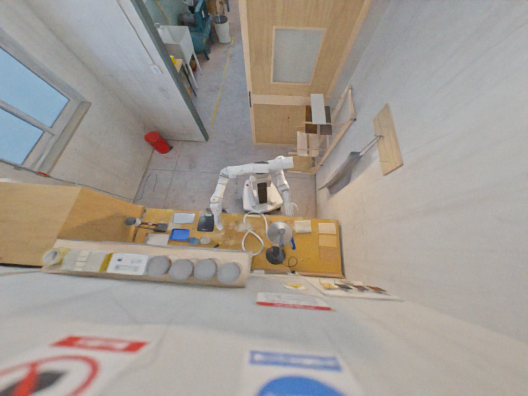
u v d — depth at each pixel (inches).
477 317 24.08
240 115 132.54
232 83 145.22
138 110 98.66
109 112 87.05
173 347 14.35
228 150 121.01
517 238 20.90
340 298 33.67
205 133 117.77
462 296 26.07
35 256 41.01
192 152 120.45
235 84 144.79
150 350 13.75
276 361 13.35
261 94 81.08
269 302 27.86
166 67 73.06
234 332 17.55
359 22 53.54
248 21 55.30
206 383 10.88
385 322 23.00
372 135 53.04
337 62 65.40
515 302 20.63
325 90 77.04
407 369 13.61
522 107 21.40
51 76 66.09
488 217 23.79
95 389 9.81
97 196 52.18
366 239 51.68
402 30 43.71
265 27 56.51
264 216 69.37
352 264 58.49
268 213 104.58
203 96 139.84
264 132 107.82
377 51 54.10
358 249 55.57
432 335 20.04
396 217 40.54
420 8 38.56
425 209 33.31
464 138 27.57
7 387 9.56
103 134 84.90
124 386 10.24
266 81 74.77
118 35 62.81
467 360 15.44
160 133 118.37
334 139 78.39
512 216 21.48
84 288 28.71
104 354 12.79
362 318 23.87
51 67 63.36
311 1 49.91
